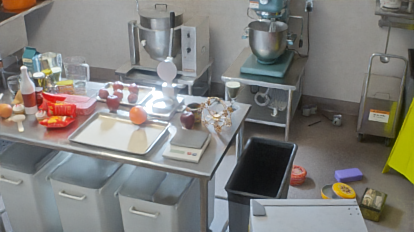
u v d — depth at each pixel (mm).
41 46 5509
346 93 4593
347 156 4037
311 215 2079
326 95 4673
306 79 4660
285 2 3838
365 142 4226
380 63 4335
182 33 4230
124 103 2826
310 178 3775
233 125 2638
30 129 2622
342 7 4201
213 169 2284
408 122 3461
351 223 2028
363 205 3316
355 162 3958
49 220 2872
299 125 4492
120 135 2549
